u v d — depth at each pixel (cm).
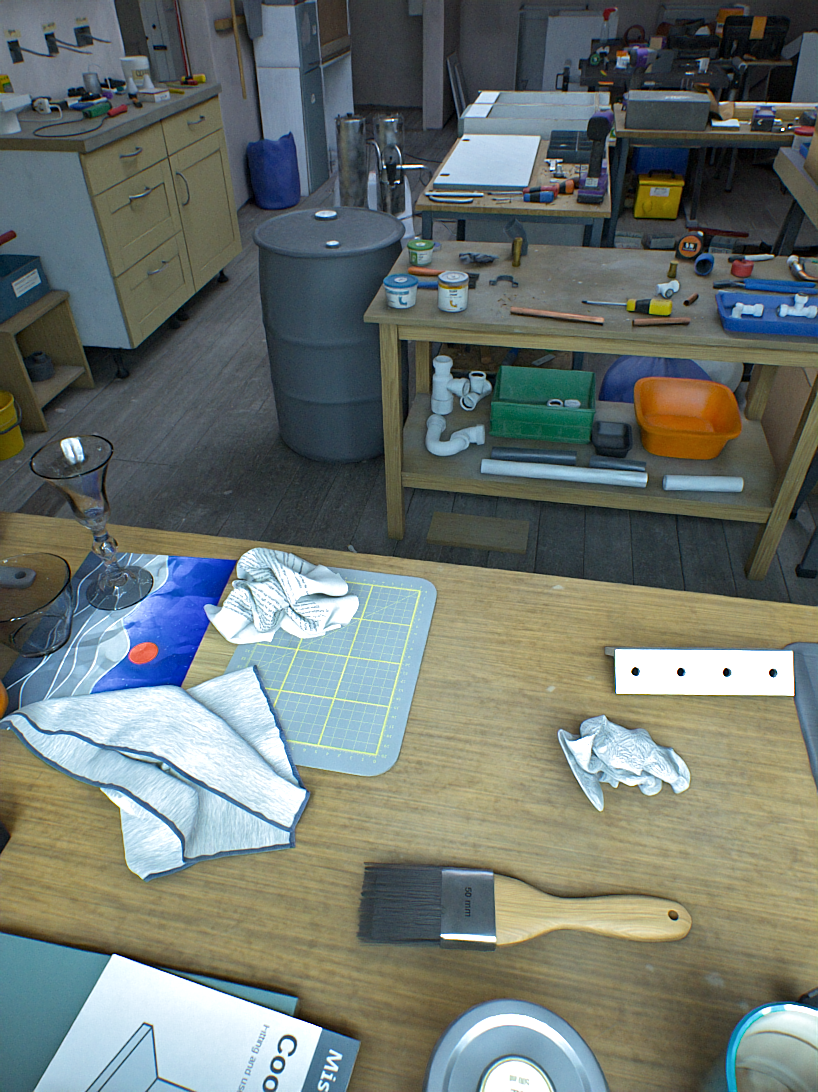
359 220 233.8
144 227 296.0
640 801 57.7
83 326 296.5
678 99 280.8
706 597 74.9
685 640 70.5
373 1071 44.3
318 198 516.5
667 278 193.9
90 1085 42.3
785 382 244.4
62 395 301.8
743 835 55.4
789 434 234.6
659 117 283.7
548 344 178.7
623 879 53.0
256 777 58.0
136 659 69.7
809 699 64.4
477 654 69.6
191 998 45.7
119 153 273.3
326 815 57.2
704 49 464.4
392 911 49.6
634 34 688.2
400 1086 43.7
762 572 207.5
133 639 71.7
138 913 51.7
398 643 70.5
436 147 630.4
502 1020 37.6
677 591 75.7
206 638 71.7
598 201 218.3
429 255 203.1
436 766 60.4
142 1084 42.3
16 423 260.8
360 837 55.8
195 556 81.2
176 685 67.2
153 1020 44.8
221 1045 43.7
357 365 233.0
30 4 287.0
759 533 203.1
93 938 50.5
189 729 61.1
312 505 240.7
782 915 50.9
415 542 225.4
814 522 230.1
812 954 48.9
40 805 58.3
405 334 184.2
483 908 49.8
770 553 202.9
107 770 58.6
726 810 57.0
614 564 216.1
